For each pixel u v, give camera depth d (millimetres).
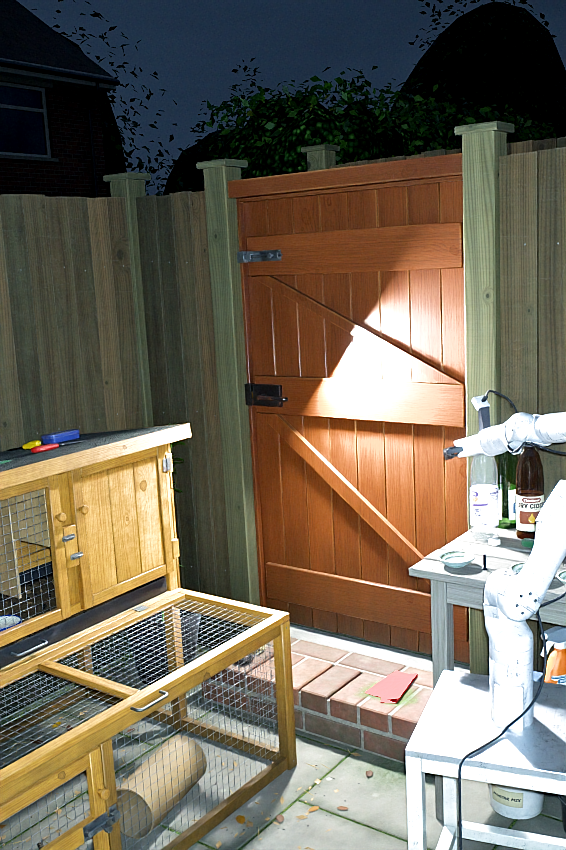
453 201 2796
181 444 3587
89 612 2692
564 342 2609
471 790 2643
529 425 2187
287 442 3317
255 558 3491
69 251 3293
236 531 3463
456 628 3036
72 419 3368
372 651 3231
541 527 1898
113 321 3490
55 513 2531
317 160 4188
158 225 3461
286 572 3430
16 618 2685
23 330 3161
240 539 3459
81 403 3390
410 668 3082
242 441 3378
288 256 3167
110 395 3512
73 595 2632
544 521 1897
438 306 2889
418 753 1872
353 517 3230
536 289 2628
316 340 3188
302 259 3135
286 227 3177
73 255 3322
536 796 2489
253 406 3392
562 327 2606
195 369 3469
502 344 2735
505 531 2651
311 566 3382
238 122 5063
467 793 2630
